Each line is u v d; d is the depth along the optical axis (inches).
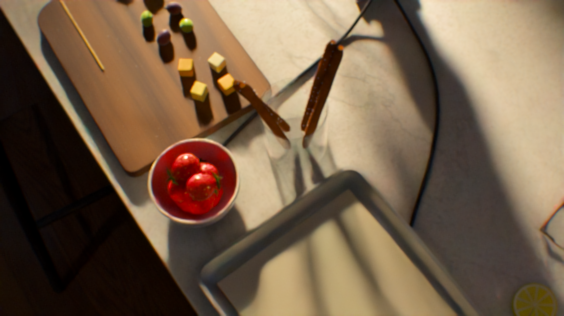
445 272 39.44
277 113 41.45
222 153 41.93
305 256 40.90
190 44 45.82
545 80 44.47
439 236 41.13
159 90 44.71
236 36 46.71
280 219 41.41
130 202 42.85
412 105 44.27
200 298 40.51
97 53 45.96
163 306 77.60
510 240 40.81
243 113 44.36
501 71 44.84
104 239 80.75
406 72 45.13
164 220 42.33
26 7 48.53
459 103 44.16
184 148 42.21
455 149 43.05
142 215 42.51
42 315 77.80
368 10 46.95
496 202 41.70
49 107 87.36
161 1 47.17
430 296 39.67
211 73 44.96
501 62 45.08
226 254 40.69
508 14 46.37
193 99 44.35
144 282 78.69
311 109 41.46
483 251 40.66
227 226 42.00
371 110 44.28
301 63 45.73
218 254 40.49
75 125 44.95
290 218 41.73
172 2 46.30
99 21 46.87
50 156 84.90
